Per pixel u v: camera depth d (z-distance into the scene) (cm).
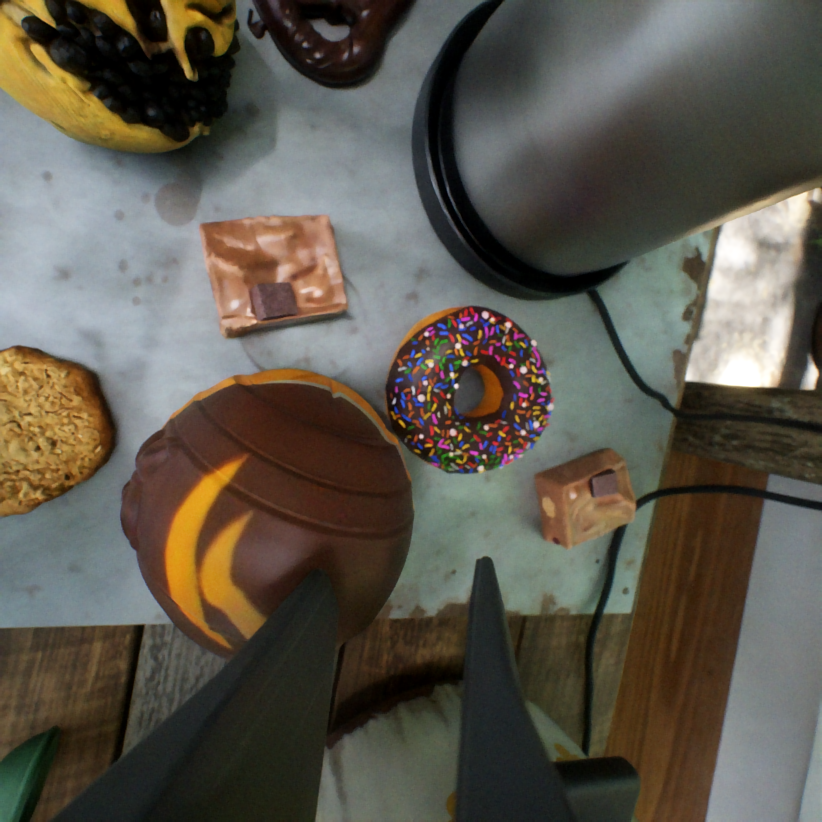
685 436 43.3
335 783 22.3
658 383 34.6
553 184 19.2
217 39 15.7
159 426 22.5
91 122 15.8
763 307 158.2
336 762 23.5
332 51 22.0
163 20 14.3
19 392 19.2
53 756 22.1
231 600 10.6
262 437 12.7
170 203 21.6
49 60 13.9
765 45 11.5
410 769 21.7
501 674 5.8
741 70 12.2
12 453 19.3
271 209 23.3
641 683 70.4
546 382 25.2
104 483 21.9
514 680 5.7
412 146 25.3
